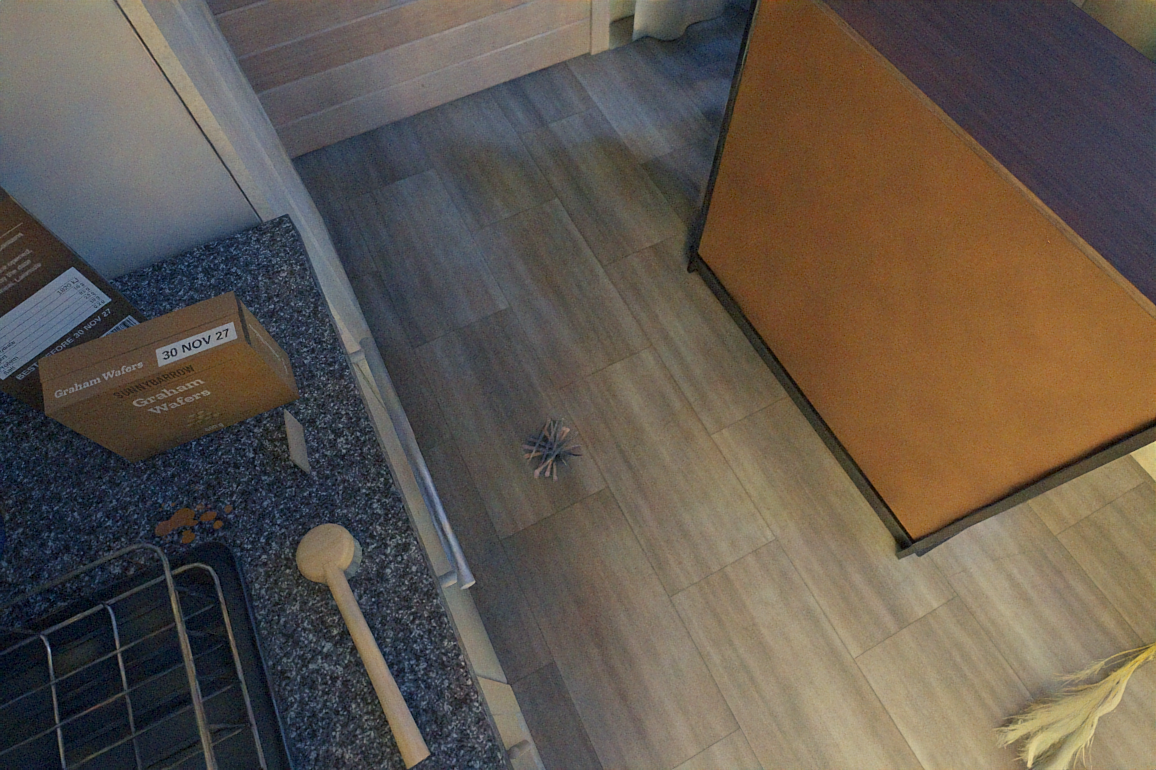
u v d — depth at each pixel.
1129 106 0.934
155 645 0.620
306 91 1.969
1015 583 1.516
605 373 1.773
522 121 2.196
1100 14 1.241
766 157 1.357
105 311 0.723
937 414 1.220
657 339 1.817
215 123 0.724
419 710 0.597
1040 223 0.876
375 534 0.669
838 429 1.556
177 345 0.619
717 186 1.582
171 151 0.725
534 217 2.014
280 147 1.526
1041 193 0.866
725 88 2.251
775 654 1.457
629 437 1.690
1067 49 0.988
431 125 2.193
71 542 0.670
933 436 1.257
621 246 1.960
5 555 0.665
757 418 1.708
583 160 2.114
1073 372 0.926
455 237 1.984
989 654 1.451
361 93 2.058
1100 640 1.460
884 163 1.076
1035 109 0.934
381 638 0.625
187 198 0.780
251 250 0.831
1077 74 0.964
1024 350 0.985
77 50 0.606
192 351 0.616
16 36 0.576
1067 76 0.963
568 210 2.024
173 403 0.652
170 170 0.742
